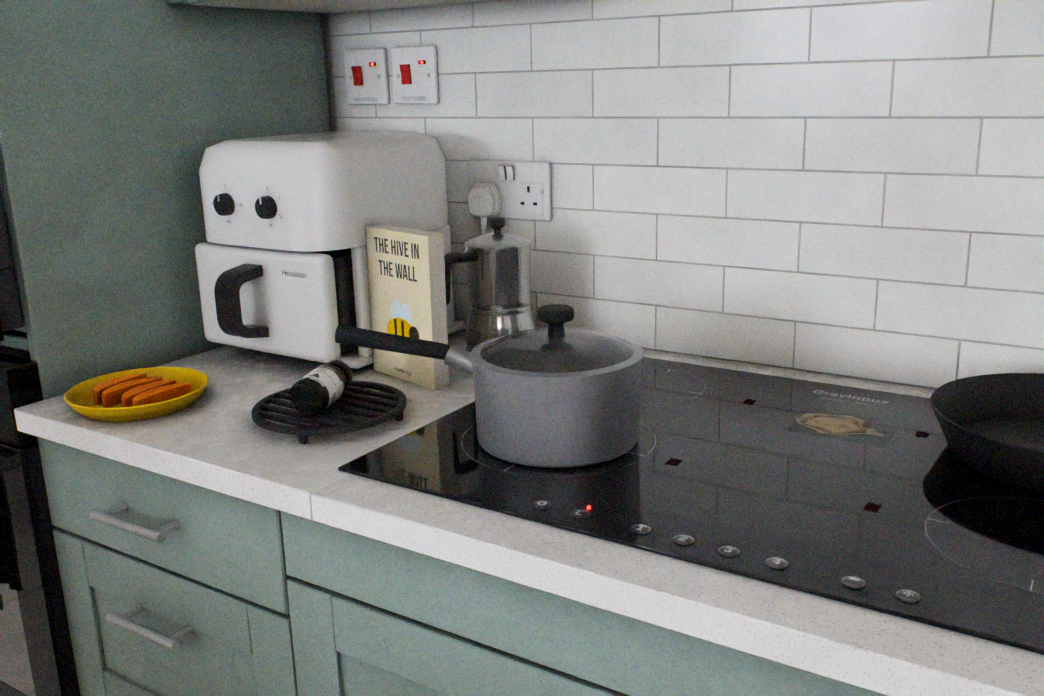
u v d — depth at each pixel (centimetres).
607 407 96.6
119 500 117.1
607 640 81.1
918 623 69.3
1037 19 104.3
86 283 127.8
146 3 130.1
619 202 136.9
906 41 111.9
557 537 83.7
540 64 138.6
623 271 139.2
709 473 95.2
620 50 131.4
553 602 83.3
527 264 132.3
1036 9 104.2
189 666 118.4
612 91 133.5
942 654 65.6
